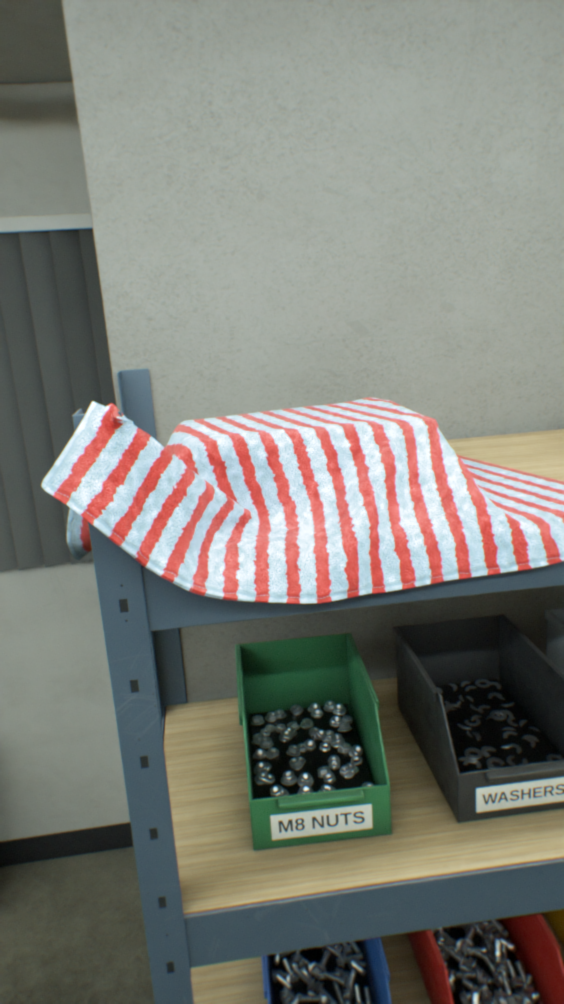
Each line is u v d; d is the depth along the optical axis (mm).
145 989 2067
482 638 1021
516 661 974
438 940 1092
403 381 1012
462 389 1025
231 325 964
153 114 890
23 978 2131
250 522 679
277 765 890
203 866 773
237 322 964
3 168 2001
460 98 927
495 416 1041
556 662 1014
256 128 907
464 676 1034
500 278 991
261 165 919
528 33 918
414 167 941
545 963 986
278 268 953
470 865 751
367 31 895
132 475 580
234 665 1093
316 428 702
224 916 720
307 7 881
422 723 911
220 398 987
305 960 1078
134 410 971
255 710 1010
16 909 2373
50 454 2188
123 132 891
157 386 973
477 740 899
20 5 1474
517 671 974
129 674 638
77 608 2350
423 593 656
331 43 894
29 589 2315
